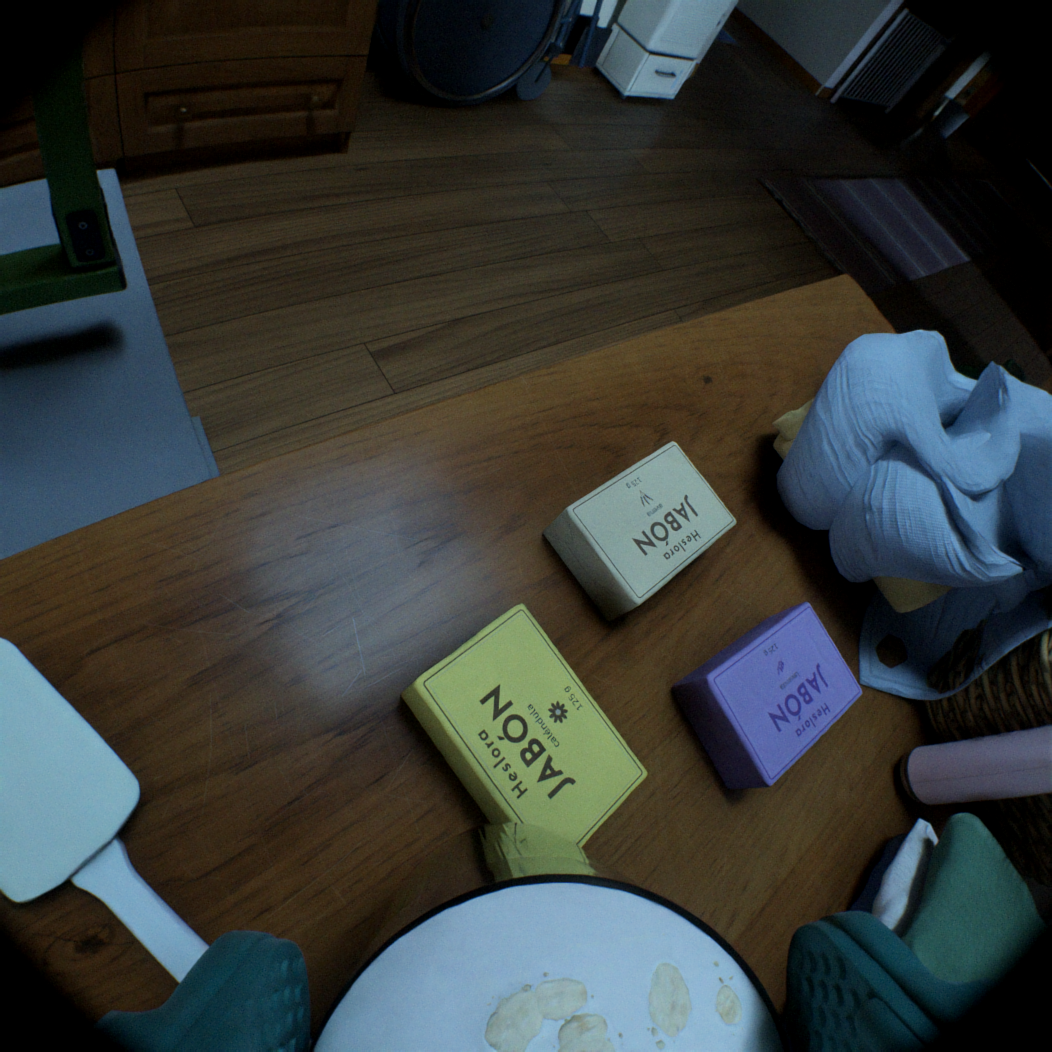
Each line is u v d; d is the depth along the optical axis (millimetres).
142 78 1021
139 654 216
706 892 258
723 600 334
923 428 310
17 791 172
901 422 308
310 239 1345
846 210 2655
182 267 1186
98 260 381
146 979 172
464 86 1750
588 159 1950
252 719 222
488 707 226
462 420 319
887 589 357
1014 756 261
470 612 274
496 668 234
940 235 3121
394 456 294
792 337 481
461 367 1348
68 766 180
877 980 60
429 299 1401
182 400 463
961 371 2012
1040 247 4346
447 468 302
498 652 237
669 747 283
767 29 3437
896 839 295
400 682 249
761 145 2613
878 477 318
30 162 1013
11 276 359
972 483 308
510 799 215
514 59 1750
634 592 275
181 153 1272
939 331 2490
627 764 238
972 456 323
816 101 3351
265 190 1360
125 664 212
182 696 216
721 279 1926
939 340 361
